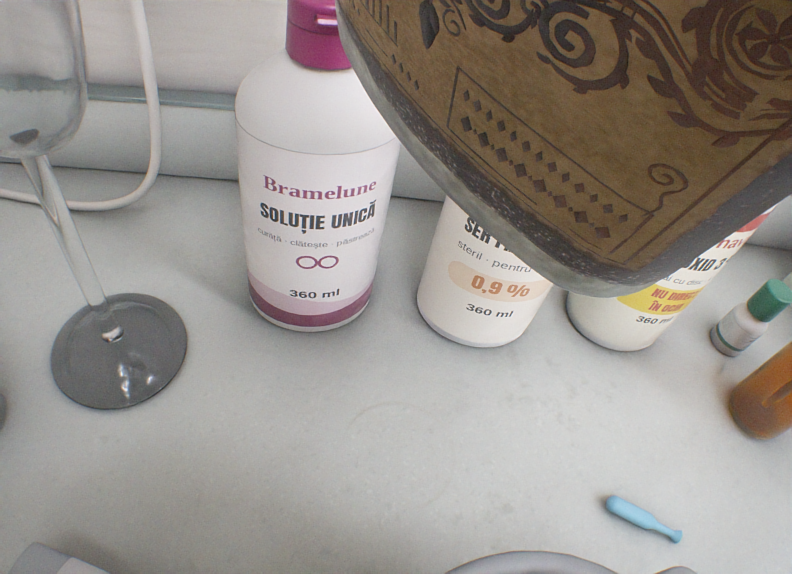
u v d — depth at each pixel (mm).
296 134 180
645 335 291
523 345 297
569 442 263
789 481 268
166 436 227
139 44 207
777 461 275
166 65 283
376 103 96
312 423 246
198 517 208
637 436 271
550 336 304
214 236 307
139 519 202
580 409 276
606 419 275
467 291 255
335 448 240
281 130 179
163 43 272
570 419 271
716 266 246
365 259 247
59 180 313
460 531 225
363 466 237
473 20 54
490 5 51
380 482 233
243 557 202
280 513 216
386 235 332
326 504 223
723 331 314
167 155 317
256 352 264
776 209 369
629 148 52
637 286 83
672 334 323
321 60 171
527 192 72
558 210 70
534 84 54
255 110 180
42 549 165
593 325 296
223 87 297
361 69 95
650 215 59
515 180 72
